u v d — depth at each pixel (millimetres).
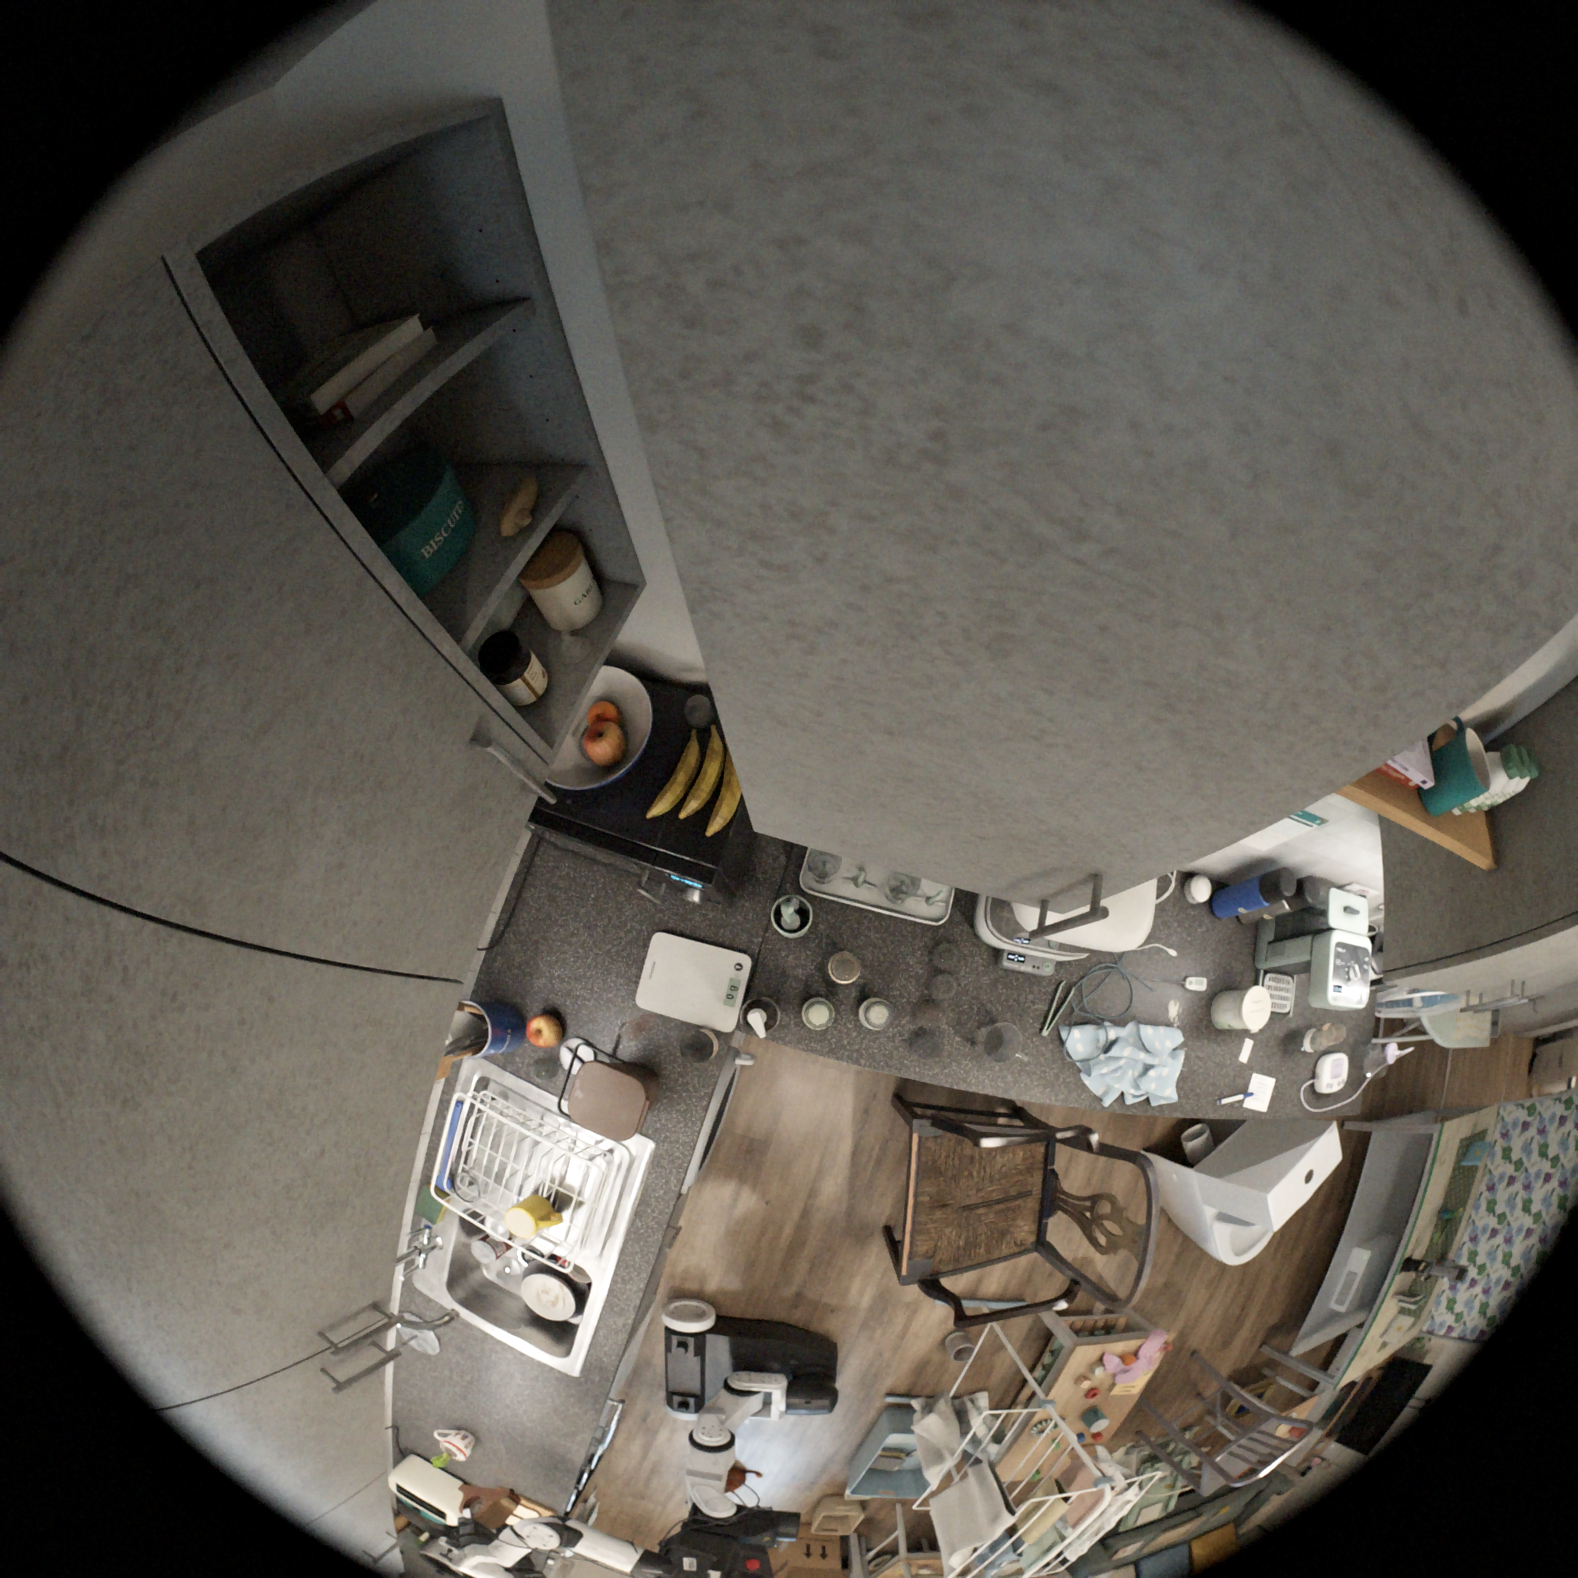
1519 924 234
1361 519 97
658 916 1153
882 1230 1545
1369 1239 889
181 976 204
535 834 1117
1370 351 53
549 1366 691
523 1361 689
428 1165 905
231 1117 228
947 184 75
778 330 129
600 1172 833
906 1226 1228
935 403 139
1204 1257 1292
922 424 147
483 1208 872
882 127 64
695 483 198
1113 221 68
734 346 137
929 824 462
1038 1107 1700
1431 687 124
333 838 360
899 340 123
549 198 274
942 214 83
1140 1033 953
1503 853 297
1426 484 70
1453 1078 1260
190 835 217
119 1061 129
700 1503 450
